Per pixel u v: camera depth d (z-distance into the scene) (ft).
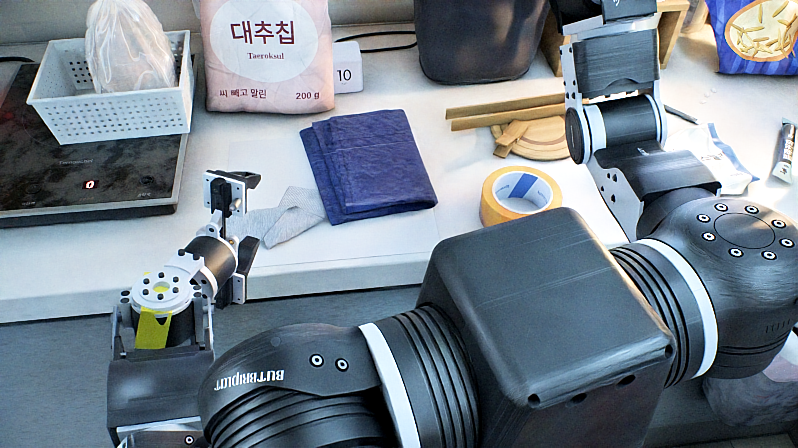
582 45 1.893
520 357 1.091
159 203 2.841
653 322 1.143
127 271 2.748
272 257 2.808
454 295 1.208
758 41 3.637
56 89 3.149
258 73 3.297
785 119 3.456
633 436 1.379
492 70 3.625
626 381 1.143
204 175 2.213
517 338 1.116
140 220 2.950
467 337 1.176
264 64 3.283
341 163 3.154
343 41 3.995
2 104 3.294
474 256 1.241
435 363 1.170
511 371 1.078
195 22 3.977
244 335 3.167
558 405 1.084
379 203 2.932
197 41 3.974
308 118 3.472
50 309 2.730
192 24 3.984
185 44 3.182
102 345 3.078
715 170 3.202
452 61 3.546
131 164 2.998
